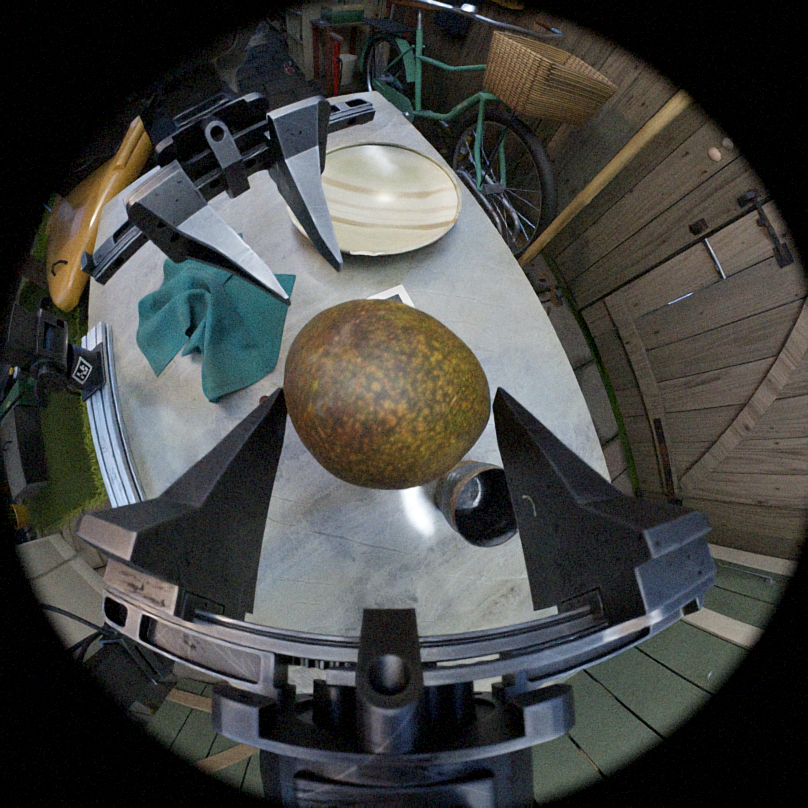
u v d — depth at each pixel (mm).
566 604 62
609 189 728
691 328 688
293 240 359
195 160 73
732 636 294
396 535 343
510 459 98
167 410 312
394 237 356
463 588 347
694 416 782
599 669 578
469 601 347
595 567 54
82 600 537
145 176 323
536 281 1251
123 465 266
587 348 1259
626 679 468
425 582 341
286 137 79
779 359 353
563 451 78
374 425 79
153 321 291
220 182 92
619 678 490
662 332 826
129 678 93
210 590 56
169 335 313
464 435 96
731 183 278
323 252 112
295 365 87
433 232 350
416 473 94
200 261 112
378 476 89
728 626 339
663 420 934
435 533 350
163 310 289
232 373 317
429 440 87
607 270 959
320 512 333
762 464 478
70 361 204
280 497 327
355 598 326
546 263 1275
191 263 331
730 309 501
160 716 417
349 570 330
